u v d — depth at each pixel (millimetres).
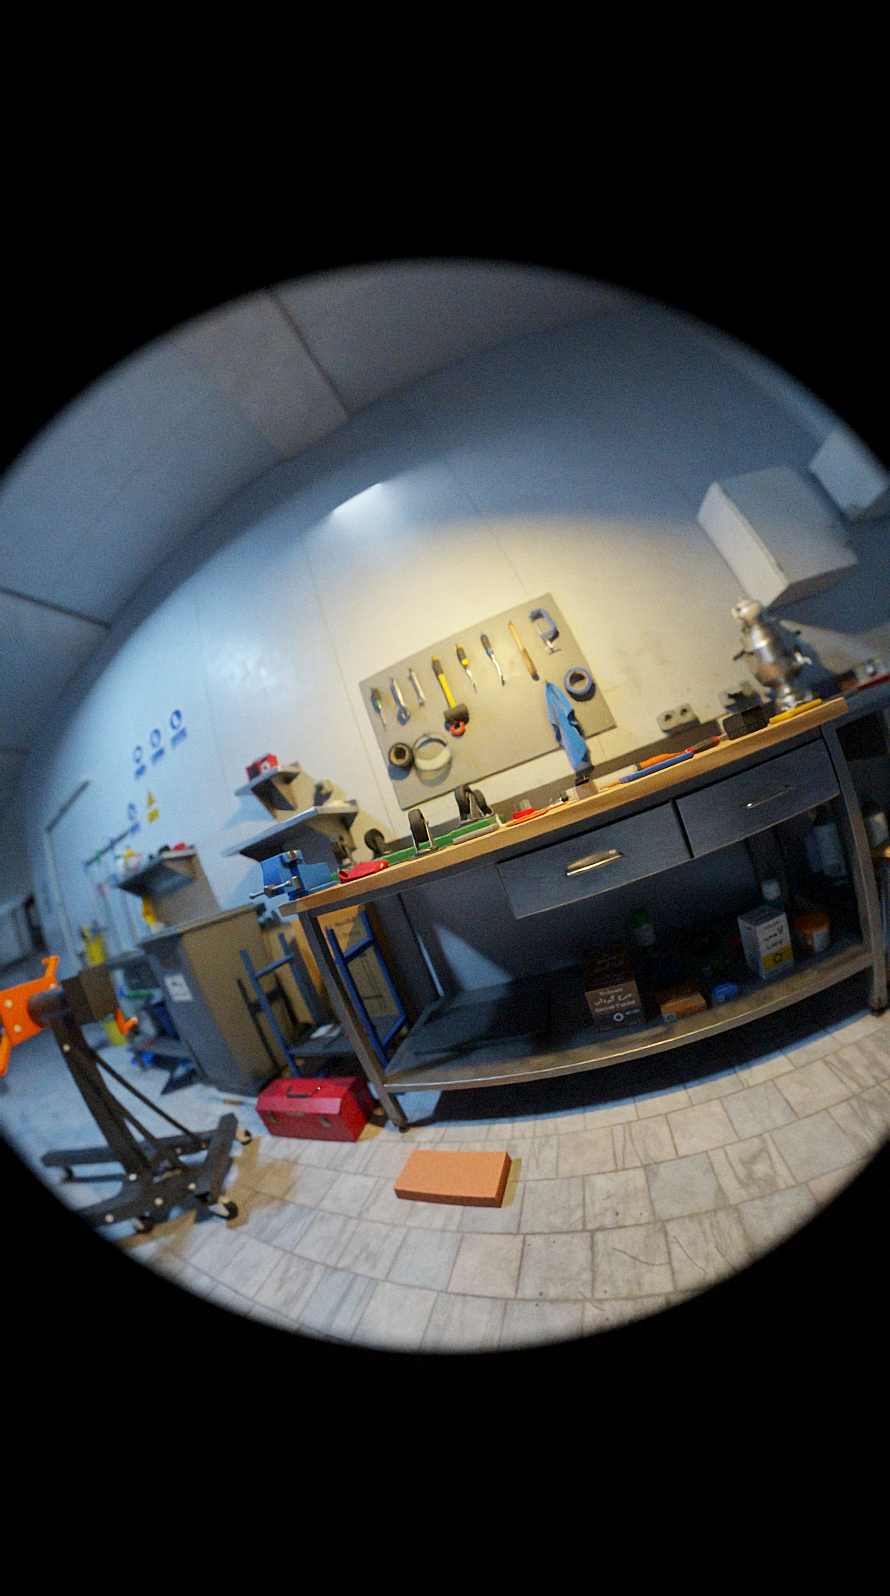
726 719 782
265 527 1907
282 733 1822
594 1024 923
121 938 2457
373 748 1662
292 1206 656
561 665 1398
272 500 1902
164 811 2163
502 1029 1050
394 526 1628
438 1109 1014
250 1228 571
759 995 688
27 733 3057
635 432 1236
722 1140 513
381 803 1652
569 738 1328
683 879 1280
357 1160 832
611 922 1366
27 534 1333
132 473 1448
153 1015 1818
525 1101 932
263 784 1732
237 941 1569
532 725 1438
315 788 1672
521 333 1338
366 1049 966
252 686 1893
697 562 1214
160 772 2176
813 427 894
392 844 1614
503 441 1443
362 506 1687
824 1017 654
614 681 1351
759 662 987
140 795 2269
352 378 1470
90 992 748
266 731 1856
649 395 1185
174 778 2121
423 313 1133
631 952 1265
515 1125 840
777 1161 393
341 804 1575
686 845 721
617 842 750
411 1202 638
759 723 706
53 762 2954
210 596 2044
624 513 1295
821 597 1039
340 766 1714
